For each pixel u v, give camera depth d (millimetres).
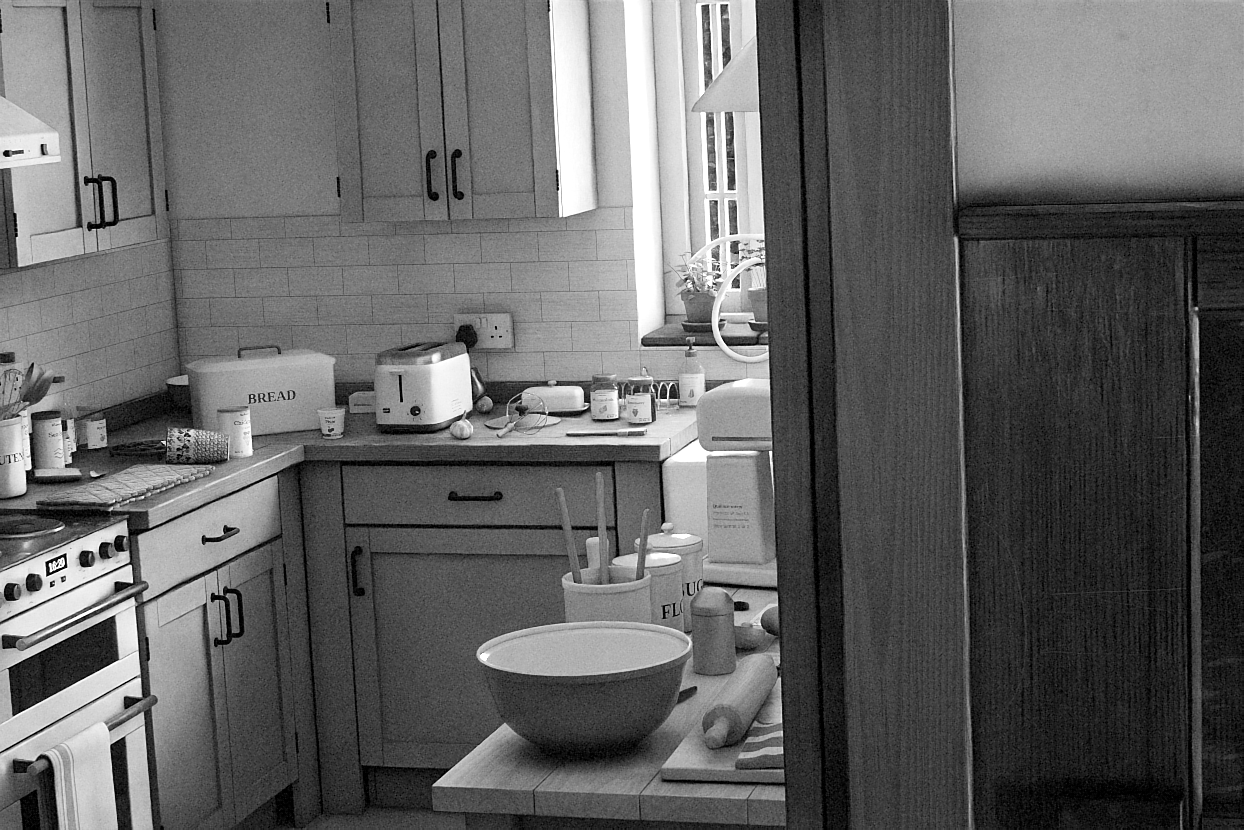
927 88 1692
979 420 1732
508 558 5755
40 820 4613
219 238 6458
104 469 5564
